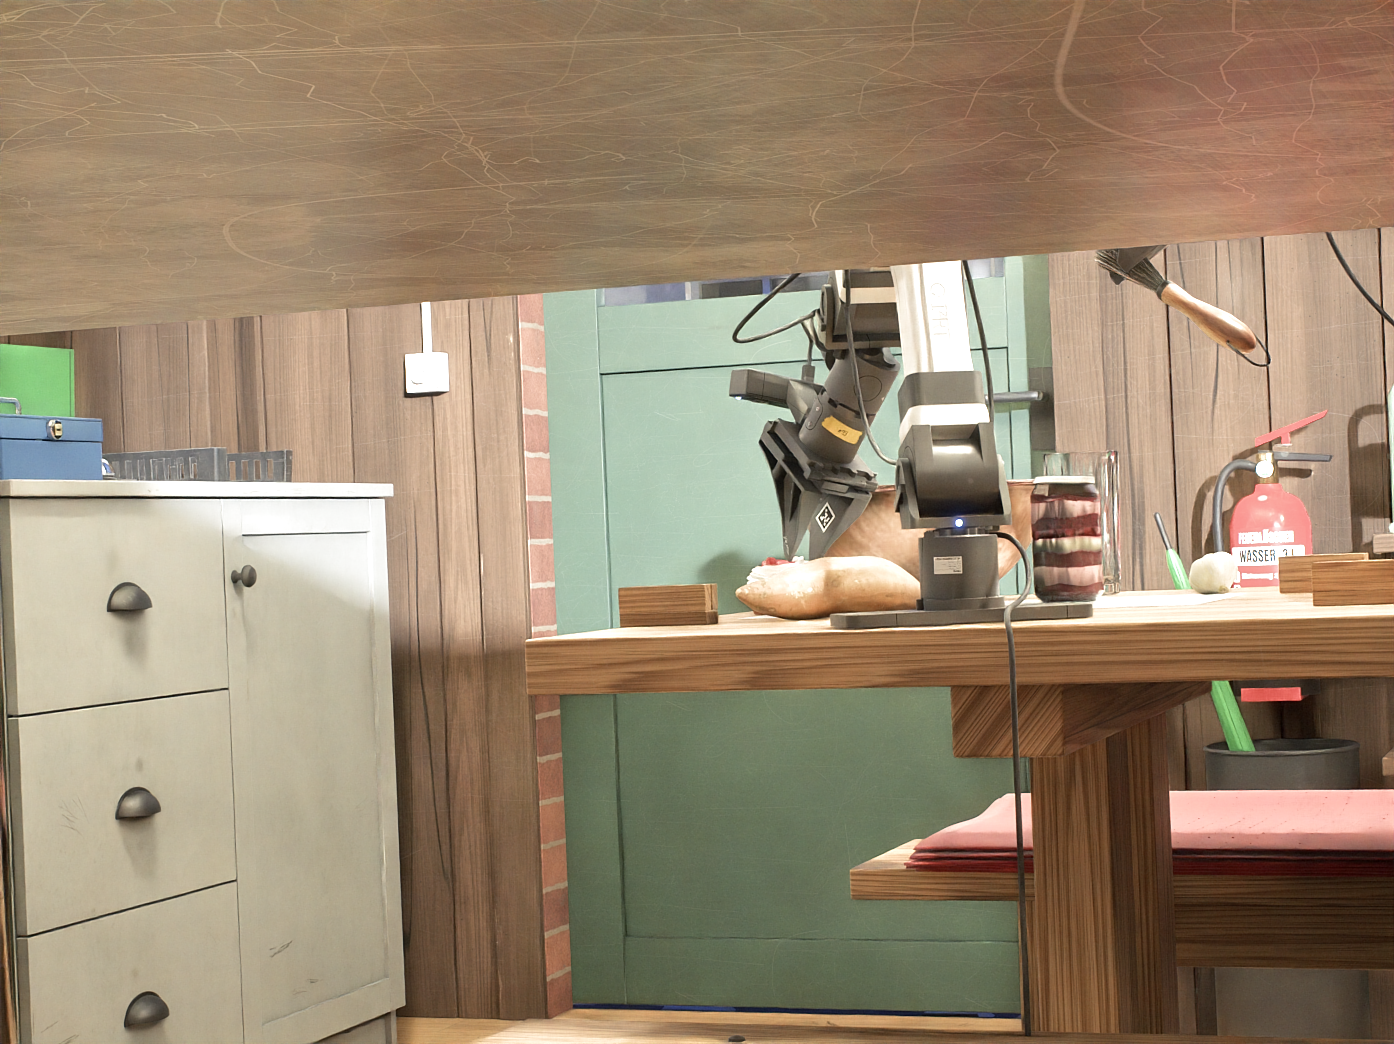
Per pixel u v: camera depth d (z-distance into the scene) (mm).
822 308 2417
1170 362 4238
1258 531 4031
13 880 3415
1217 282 4199
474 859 4658
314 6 282
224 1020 3860
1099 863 2235
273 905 4026
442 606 4674
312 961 4134
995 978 4461
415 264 541
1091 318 4253
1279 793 3066
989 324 4452
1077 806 2241
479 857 4655
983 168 432
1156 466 4235
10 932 693
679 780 4666
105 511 3617
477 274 566
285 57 311
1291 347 4160
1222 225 532
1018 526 2544
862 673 2015
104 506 3616
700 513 4646
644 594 2304
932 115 375
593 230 495
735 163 414
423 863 4692
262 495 4006
